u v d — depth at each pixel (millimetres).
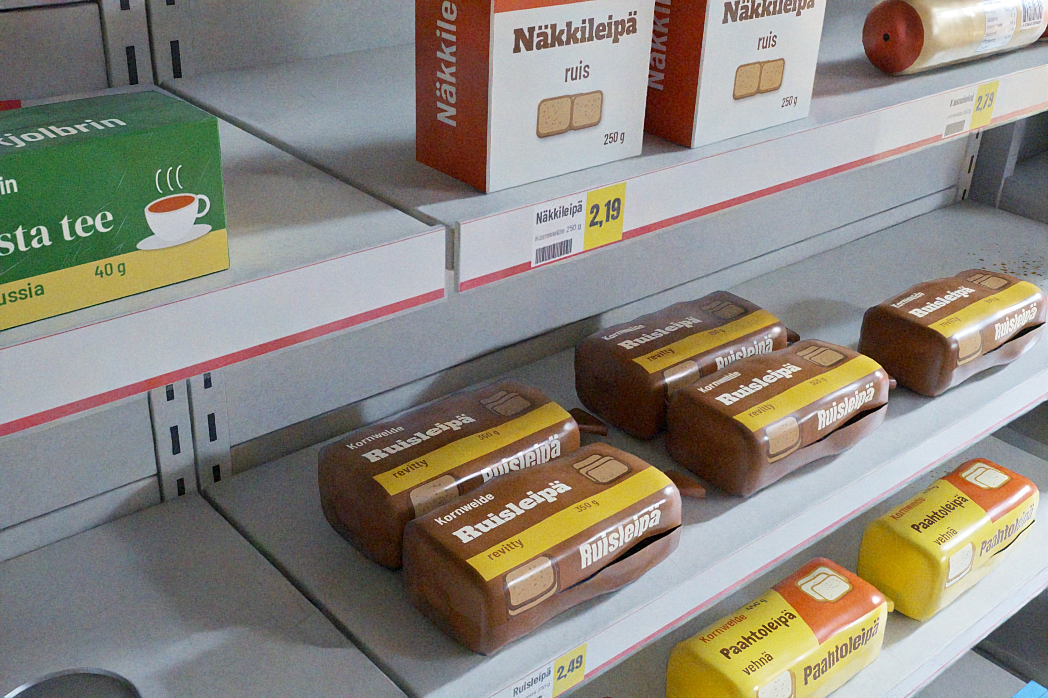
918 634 1353
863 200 1499
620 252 1217
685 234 1278
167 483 943
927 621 1374
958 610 1394
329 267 546
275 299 532
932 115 860
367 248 557
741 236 1350
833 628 1211
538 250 635
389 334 1046
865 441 1076
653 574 892
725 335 1096
